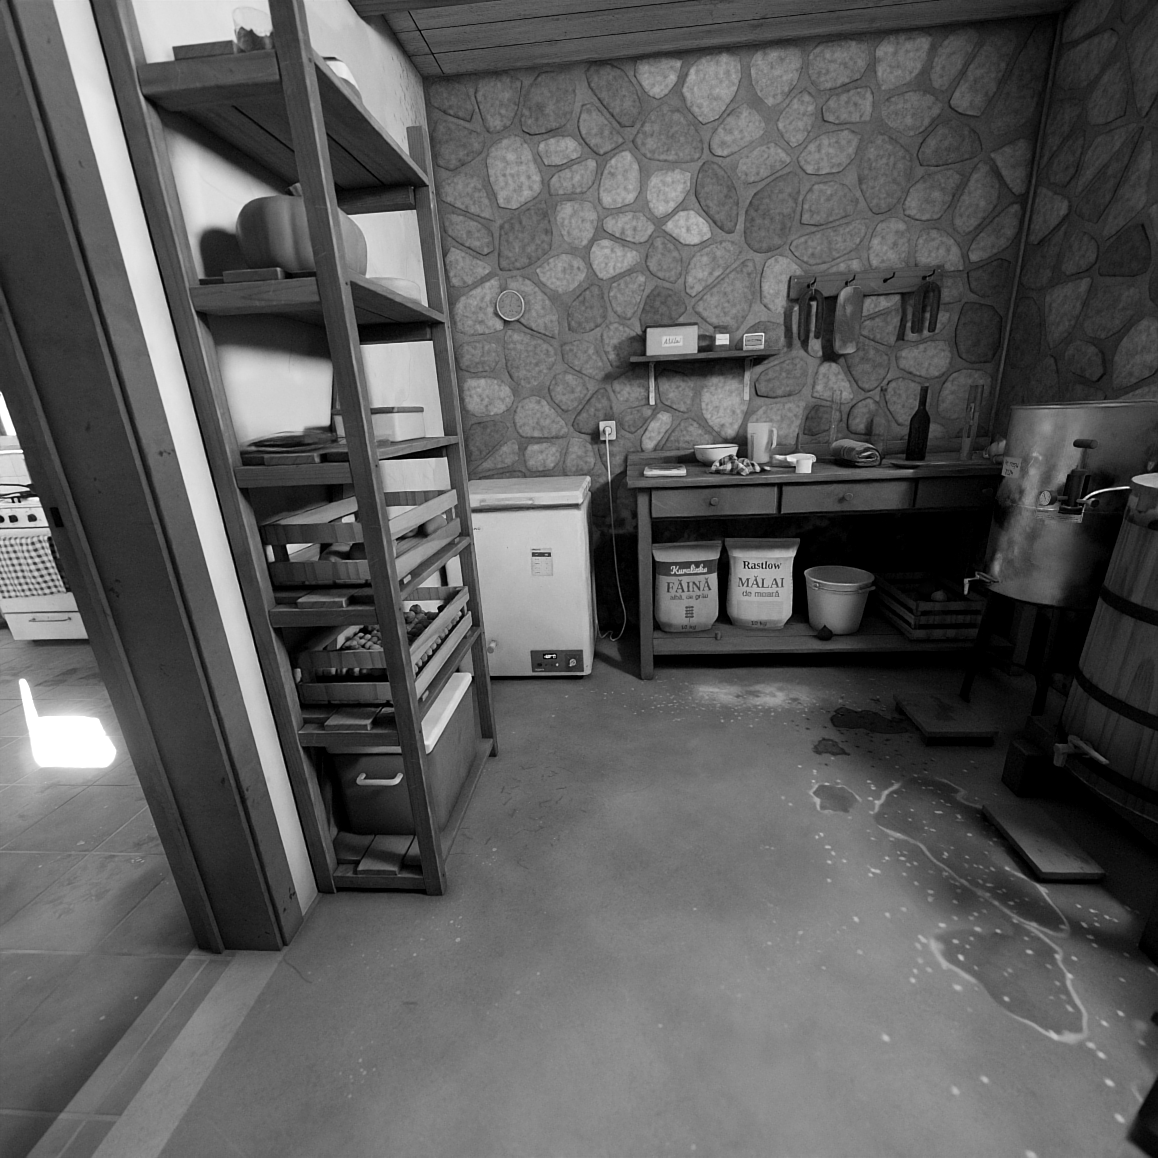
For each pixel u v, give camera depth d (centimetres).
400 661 119.7
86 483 95.1
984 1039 103.4
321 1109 98.0
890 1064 100.3
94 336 87.2
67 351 88.3
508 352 261.2
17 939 134.0
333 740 127.6
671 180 235.5
